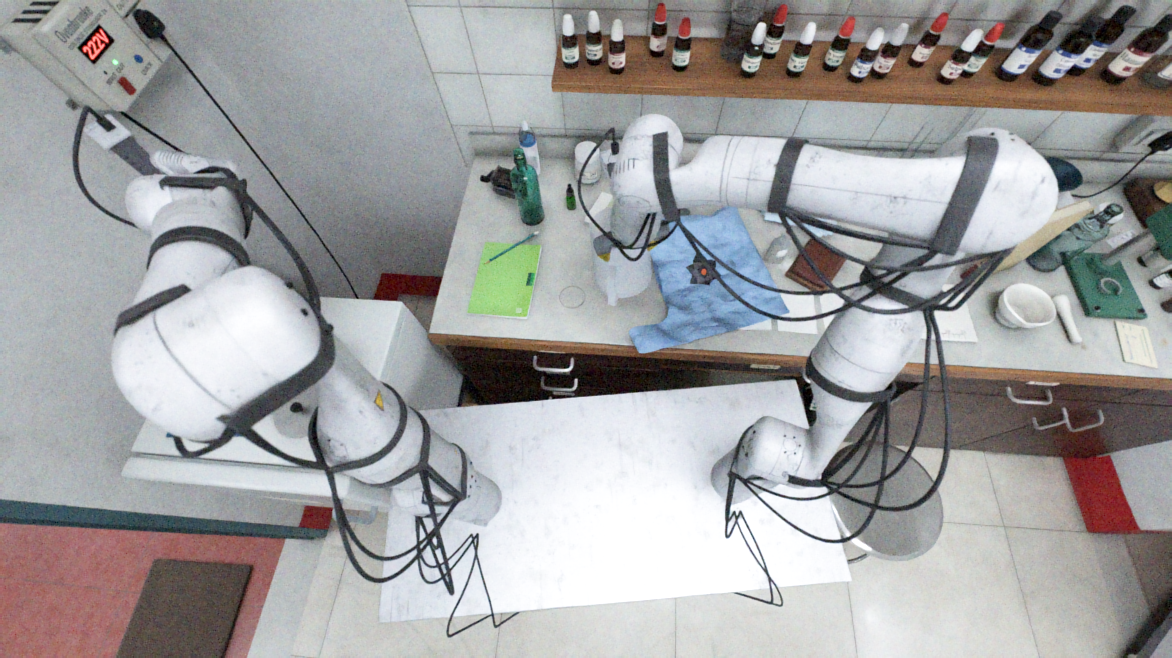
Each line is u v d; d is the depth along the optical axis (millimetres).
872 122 1121
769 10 912
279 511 1428
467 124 1224
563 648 1507
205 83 1090
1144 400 1112
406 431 469
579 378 1284
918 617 1519
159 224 401
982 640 1486
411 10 966
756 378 1900
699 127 1175
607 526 911
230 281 286
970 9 878
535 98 1136
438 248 1759
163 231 387
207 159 607
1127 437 1384
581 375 1261
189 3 983
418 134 1266
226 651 1522
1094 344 1007
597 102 1133
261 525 1356
